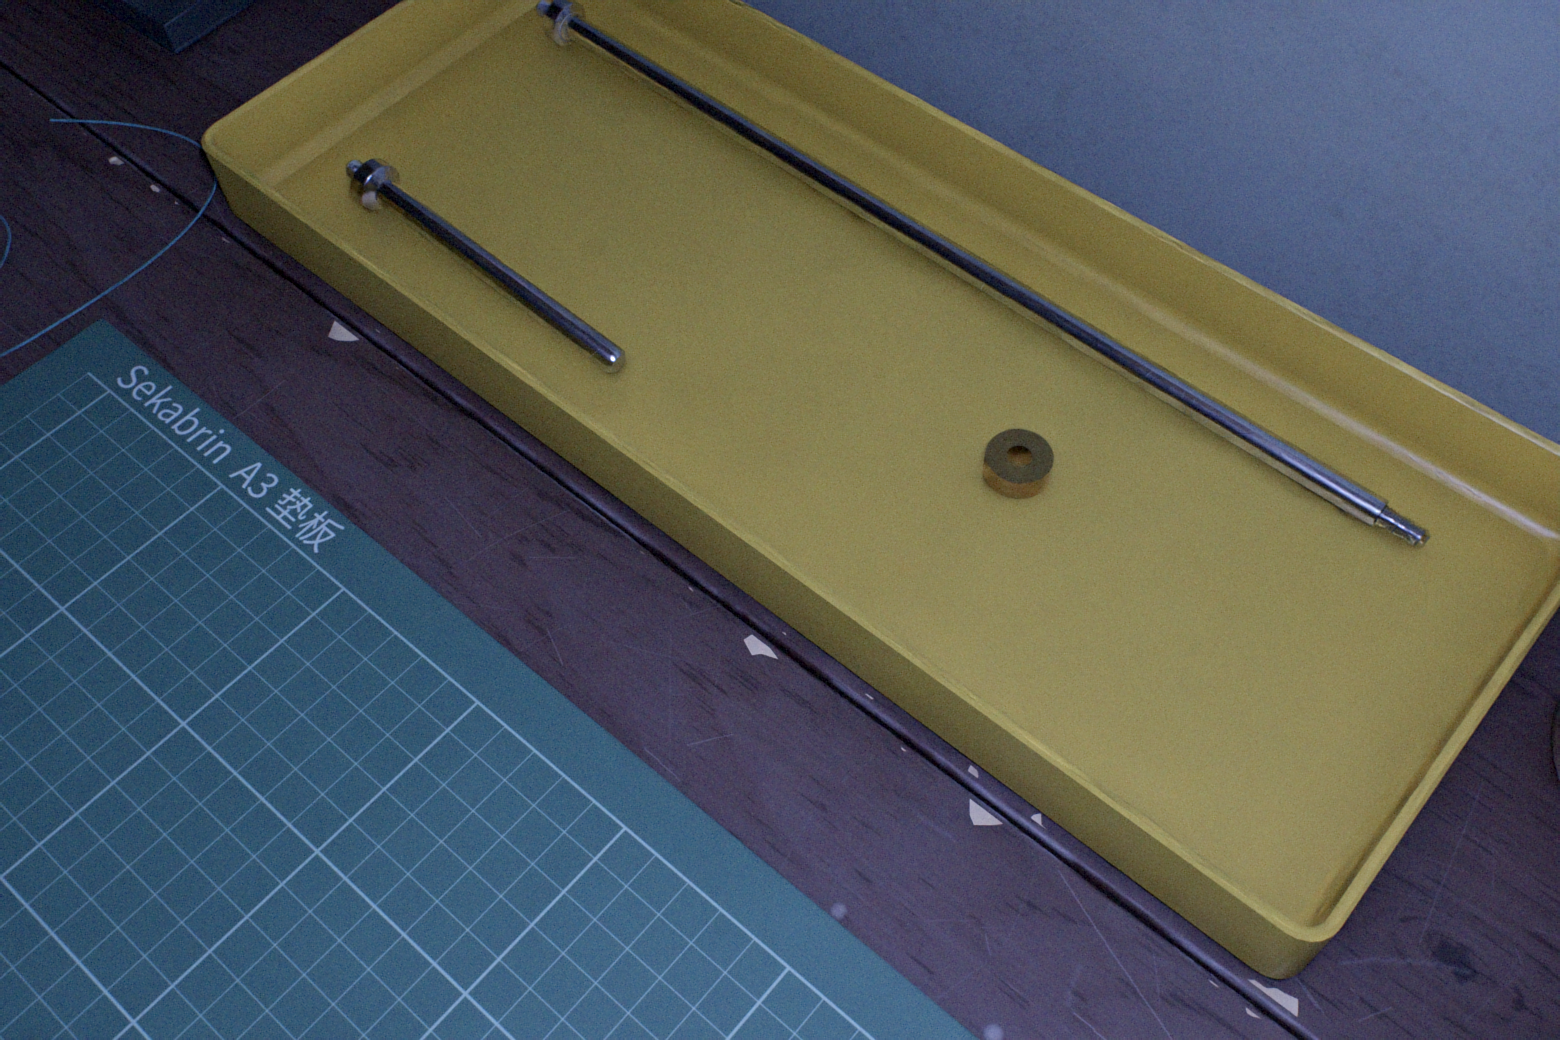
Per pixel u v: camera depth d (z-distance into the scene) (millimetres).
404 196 446
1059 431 408
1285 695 363
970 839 348
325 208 459
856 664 364
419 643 376
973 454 404
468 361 406
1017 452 399
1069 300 434
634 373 422
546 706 366
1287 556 385
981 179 445
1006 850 347
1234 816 346
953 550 387
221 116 488
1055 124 457
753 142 461
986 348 424
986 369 420
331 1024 325
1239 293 405
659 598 386
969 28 455
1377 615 375
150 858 346
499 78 491
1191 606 377
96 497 402
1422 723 359
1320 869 339
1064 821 343
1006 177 437
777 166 466
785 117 478
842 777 358
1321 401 410
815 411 413
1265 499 395
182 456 409
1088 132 450
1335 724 359
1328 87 385
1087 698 364
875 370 421
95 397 421
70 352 430
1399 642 371
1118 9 413
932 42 470
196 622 381
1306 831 344
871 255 445
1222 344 421
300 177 467
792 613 370
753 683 372
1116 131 443
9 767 360
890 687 359
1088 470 401
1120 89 431
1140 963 332
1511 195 370
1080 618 376
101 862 346
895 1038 321
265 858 346
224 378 428
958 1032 322
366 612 381
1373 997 327
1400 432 400
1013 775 345
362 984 329
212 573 389
